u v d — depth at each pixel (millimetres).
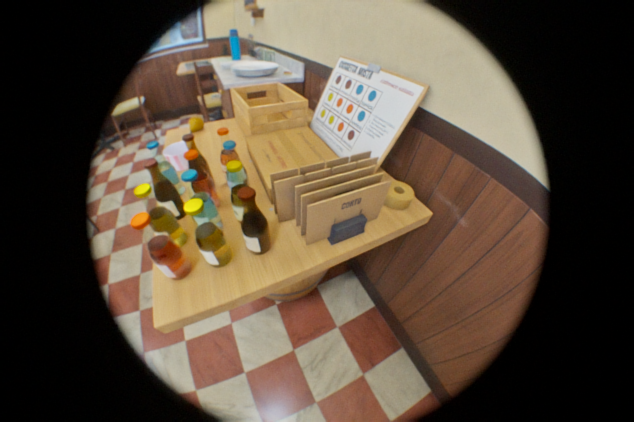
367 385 849
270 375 858
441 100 481
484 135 415
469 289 554
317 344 970
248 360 894
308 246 481
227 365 867
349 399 806
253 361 893
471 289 548
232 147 465
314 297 1138
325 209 411
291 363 902
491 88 365
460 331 614
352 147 683
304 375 870
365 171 489
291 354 930
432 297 704
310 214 399
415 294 788
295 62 1093
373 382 858
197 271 416
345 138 710
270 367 882
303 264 447
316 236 465
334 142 756
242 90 885
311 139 732
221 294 387
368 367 904
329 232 480
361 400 803
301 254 464
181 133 846
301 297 1128
